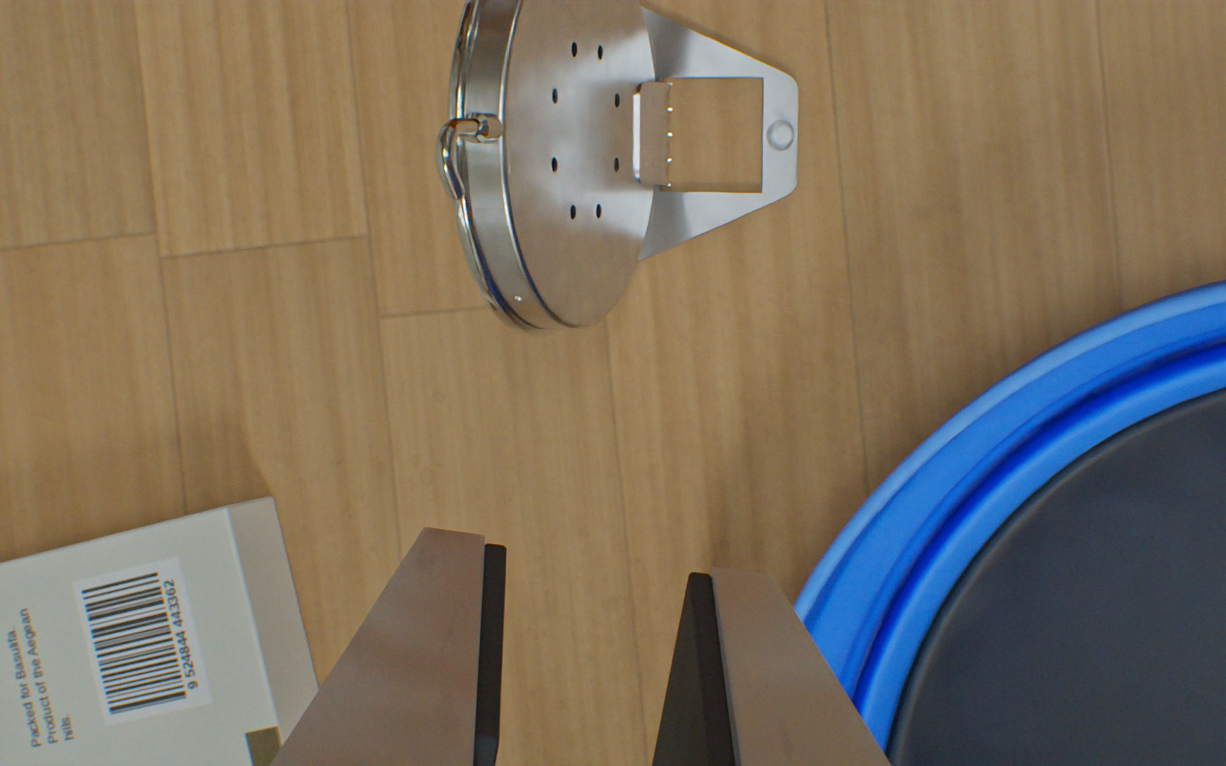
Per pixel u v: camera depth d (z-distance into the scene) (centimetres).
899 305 38.1
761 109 38.7
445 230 41.0
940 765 38.1
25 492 44.7
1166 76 36.3
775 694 19.1
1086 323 37.0
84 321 44.0
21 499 44.8
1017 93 37.1
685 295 39.5
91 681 42.6
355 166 41.6
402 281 41.4
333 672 18.3
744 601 20.6
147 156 43.2
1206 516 36.2
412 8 41.0
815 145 38.4
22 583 43.0
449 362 41.2
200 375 43.1
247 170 42.4
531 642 41.0
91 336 43.9
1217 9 35.9
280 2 41.9
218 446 43.1
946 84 37.6
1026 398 35.4
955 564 37.0
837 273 38.5
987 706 37.7
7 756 43.4
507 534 41.0
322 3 41.6
